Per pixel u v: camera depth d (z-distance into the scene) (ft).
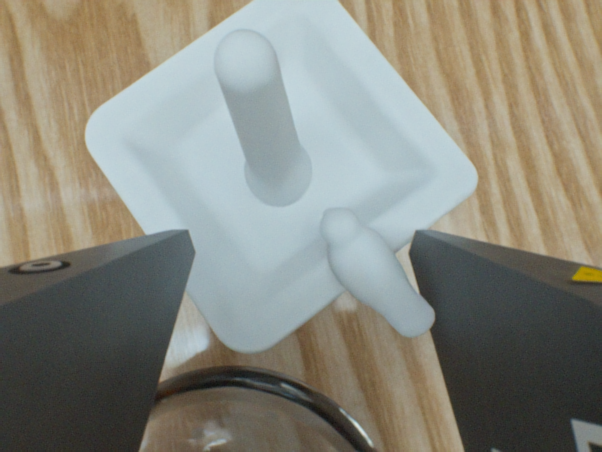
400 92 0.401
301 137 0.451
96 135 0.402
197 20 0.505
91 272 0.190
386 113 0.403
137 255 0.244
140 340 0.248
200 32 0.503
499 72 0.488
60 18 0.509
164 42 0.502
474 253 0.234
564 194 0.466
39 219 0.475
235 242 0.430
